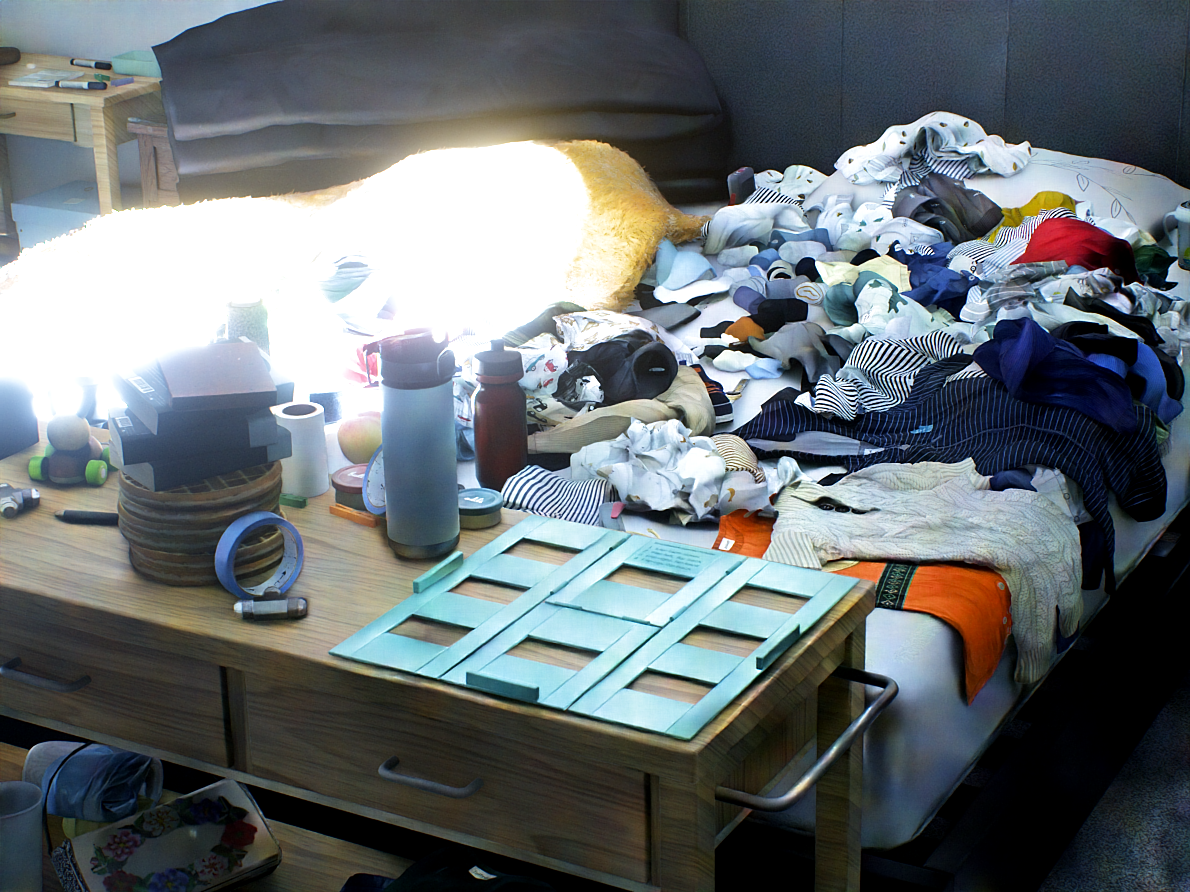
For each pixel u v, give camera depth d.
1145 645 3.217
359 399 3.479
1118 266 3.730
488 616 2.347
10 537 2.587
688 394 3.273
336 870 2.850
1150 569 4.242
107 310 3.903
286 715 2.348
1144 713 3.277
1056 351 3.208
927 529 2.892
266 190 4.294
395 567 2.486
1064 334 3.287
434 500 2.473
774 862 2.655
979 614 2.755
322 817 2.996
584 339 3.474
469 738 2.235
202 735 2.419
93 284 3.929
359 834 2.973
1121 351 3.250
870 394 3.355
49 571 2.494
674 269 3.963
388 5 4.555
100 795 2.782
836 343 3.544
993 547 2.846
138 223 4.046
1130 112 4.320
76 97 5.251
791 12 4.595
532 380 3.297
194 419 2.407
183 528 2.421
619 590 2.401
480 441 3.079
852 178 4.250
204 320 3.871
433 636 2.321
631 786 2.154
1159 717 3.694
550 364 3.276
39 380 3.515
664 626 2.321
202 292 3.907
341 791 2.344
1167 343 3.540
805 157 4.685
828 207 4.179
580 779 2.182
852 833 2.502
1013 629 2.852
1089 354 3.292
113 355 3.703
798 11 4.587
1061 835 2.976
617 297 3.848
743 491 2.943
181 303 3.876
